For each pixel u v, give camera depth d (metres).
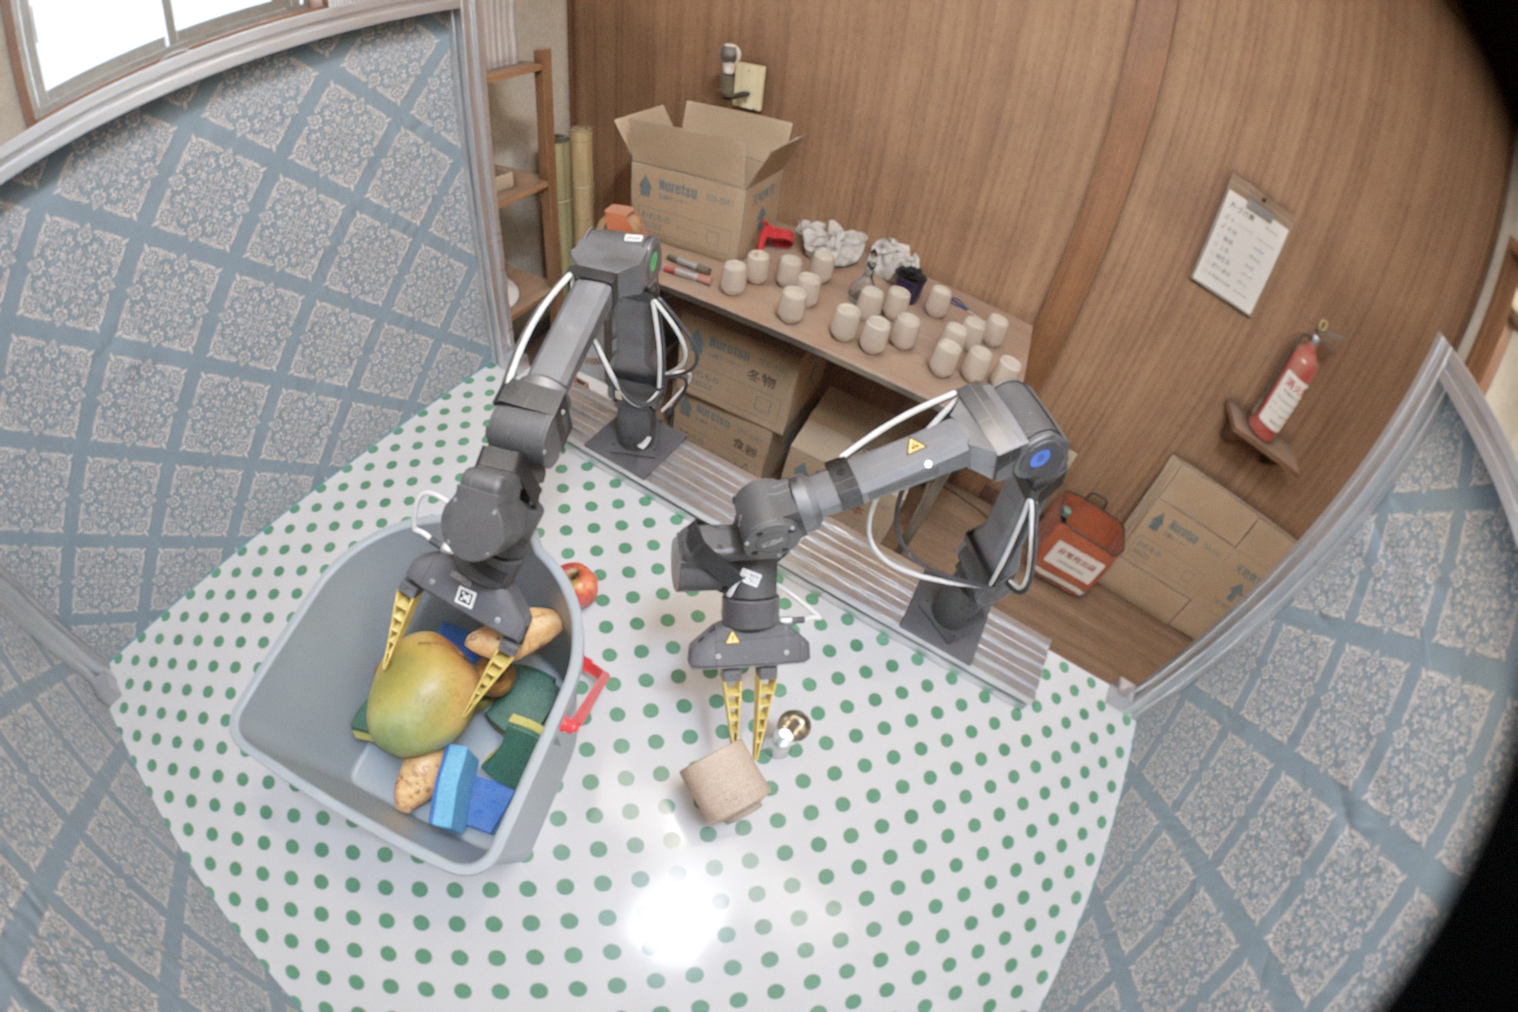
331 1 1.078
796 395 1.741
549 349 0.569
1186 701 0.539
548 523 0.956
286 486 0.934
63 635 0.588
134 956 0.259
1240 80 0.684
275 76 0.588
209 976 0.332
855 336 1.419
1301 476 1.025
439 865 0.383
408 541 0.638
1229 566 1.312
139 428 0.653
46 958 0.155
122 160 0.476
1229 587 1.331
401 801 0.573
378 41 0.677
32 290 0.442
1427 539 0.152
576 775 0.676
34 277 0.439
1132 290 1.259
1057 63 1.049
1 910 0.149
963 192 1.467
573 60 1.988
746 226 1.584
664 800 0.654
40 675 0.493
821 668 0.778
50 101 0.749
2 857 0.197
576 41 1.926
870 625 0.819
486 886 0.568
